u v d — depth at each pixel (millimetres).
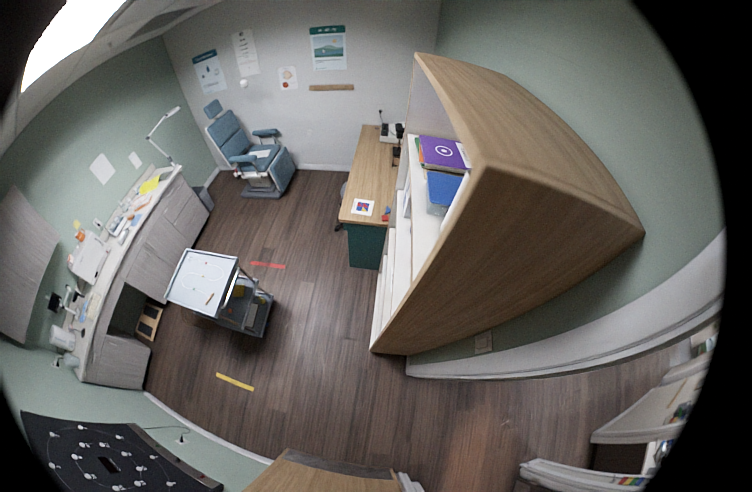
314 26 1303
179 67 1504
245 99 2030
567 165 162
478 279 307
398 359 1643
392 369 1602
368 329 1790
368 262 1976
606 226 142
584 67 156
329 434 1324
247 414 1378
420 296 401
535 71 322
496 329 549
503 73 485
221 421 1313
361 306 1901
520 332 431
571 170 157
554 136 205
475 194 171
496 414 1289
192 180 2539
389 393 1497
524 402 1292
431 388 1494
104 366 880
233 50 1465
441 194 521
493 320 497
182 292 1119
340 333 1776
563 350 262
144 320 1691
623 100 98
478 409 1344
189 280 1165
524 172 143
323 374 1593
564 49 185
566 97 246
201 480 553
